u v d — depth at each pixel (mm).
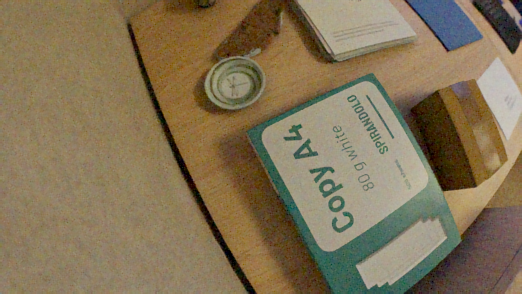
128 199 156
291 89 346
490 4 426
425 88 354
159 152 282
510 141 339
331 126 280
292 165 270
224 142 328
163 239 176
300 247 300
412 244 251
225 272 271
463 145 250
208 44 363
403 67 361
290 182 266
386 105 288
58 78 116
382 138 278
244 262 295
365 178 267
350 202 261
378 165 271
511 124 346
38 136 83
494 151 248
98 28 226
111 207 129
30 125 78
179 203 260
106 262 98
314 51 362
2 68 54
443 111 268
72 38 149
